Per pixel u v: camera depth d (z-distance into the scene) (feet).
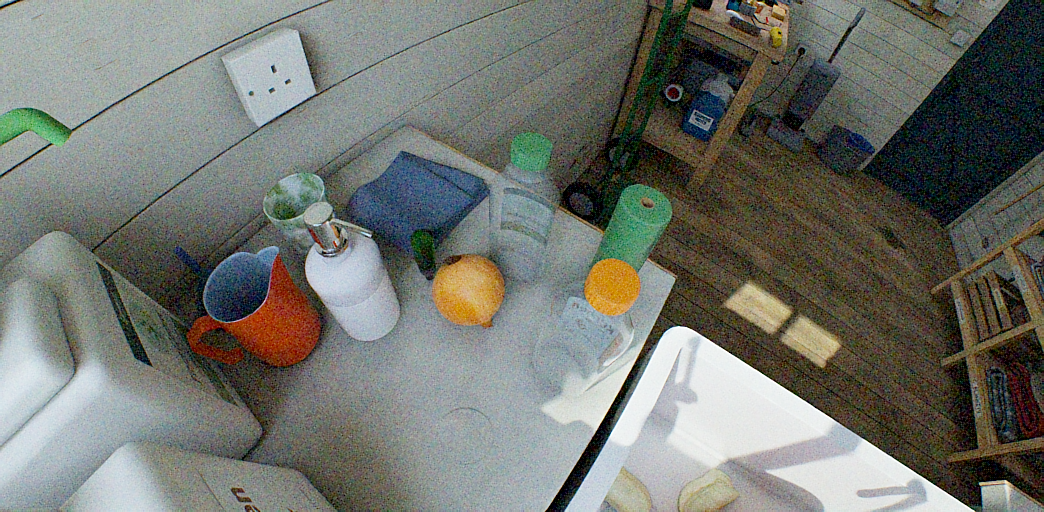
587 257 1.579
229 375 1.133
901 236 6.300
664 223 1.025
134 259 1.041
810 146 7.939
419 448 1.082
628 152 5.955
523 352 1.310
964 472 3.302
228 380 1.122
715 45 4.545
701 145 5.821
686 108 6.196
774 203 6.368
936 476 3.313
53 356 0.402
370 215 1.493
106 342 0.525
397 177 1.681
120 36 0.700
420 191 1.636
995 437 3.021
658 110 6.340
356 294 1.023
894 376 4.272
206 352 0.944
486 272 1.215
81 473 0.467
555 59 3.168
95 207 0.846
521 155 0.993
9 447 0.349
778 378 4.257
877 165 7.344
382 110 1.840
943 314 5.061
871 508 1.206
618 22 3.938
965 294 4.583
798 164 7.331
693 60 6.997
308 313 1.151
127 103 0.807
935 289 5.259
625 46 4.640
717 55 8.043
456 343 1.310
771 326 4.738
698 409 1.590
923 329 4.827
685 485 1.666
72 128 0.698
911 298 5.242
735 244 5.624
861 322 4.856
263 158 1.376
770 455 1.461
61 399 0.417
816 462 1.272
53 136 0.353
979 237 5.600
